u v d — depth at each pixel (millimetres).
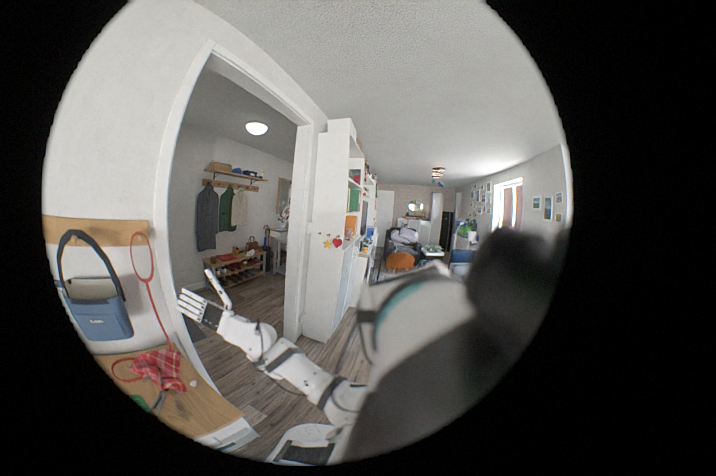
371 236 2696
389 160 2784
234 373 708
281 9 400
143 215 347
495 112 589
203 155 1955
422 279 114
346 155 1278
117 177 255
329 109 1405
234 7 337
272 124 1816
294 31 557
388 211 5377
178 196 1678
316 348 1170
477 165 1838
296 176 1280
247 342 261
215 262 1913
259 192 3030
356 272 1950
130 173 297
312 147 1331
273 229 3269
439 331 51
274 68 815
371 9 345
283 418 345
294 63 828
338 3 349
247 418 282
